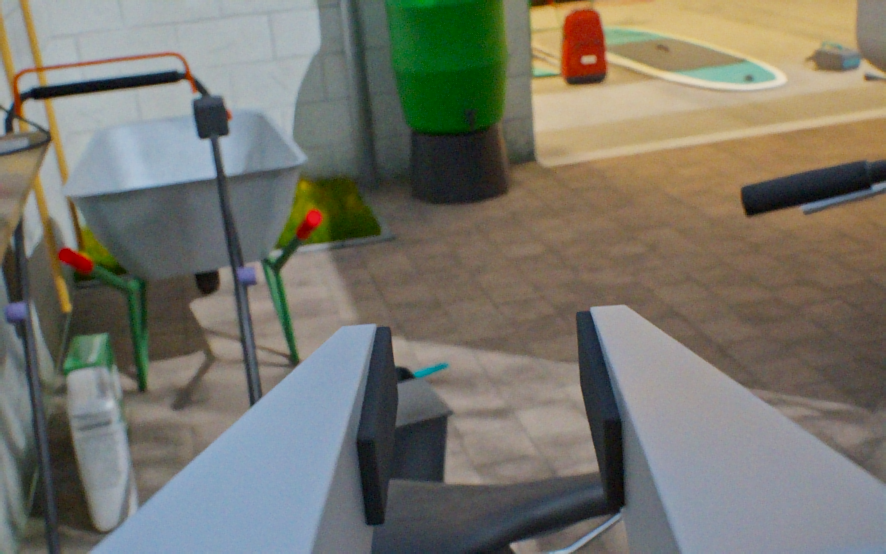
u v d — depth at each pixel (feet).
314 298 12.726
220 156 7.665
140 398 10.633
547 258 13.307
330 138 16.757
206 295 13.122
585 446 9.059
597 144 18.170
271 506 0.330
